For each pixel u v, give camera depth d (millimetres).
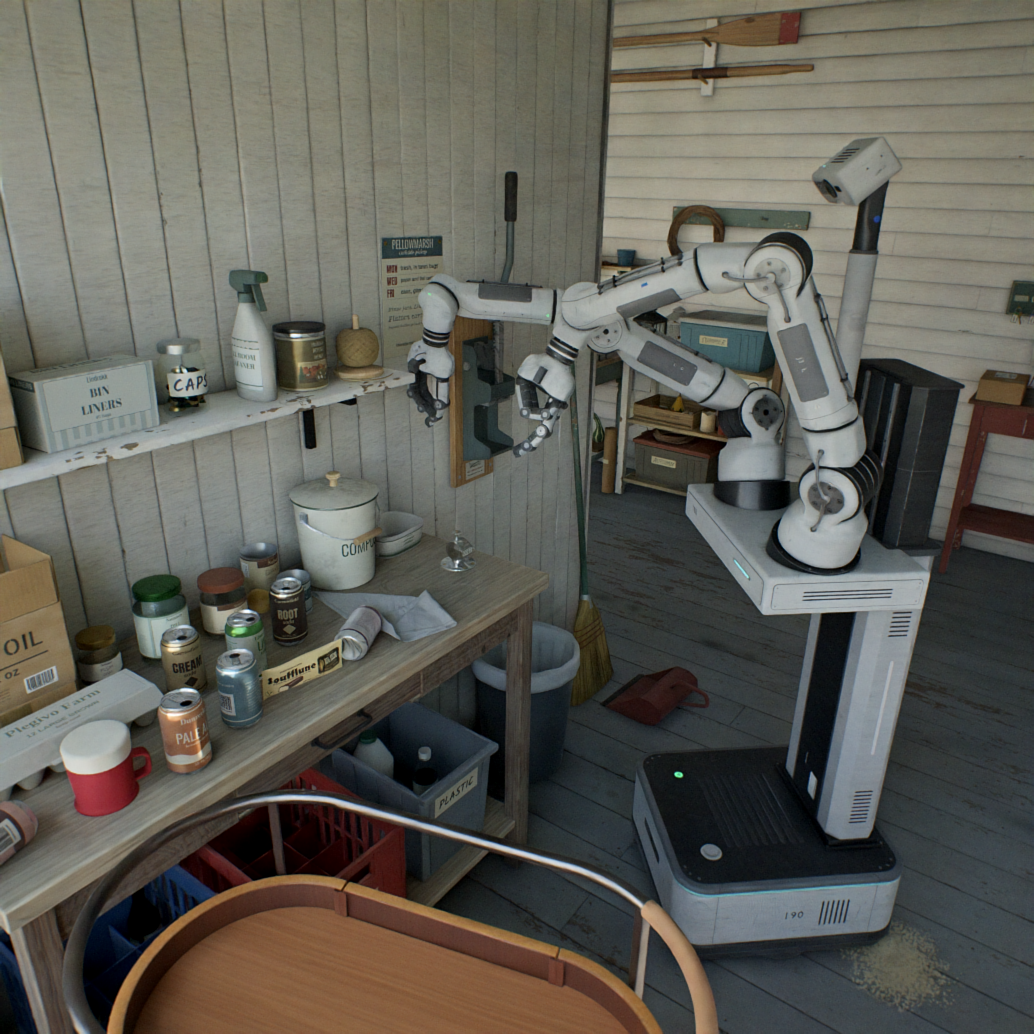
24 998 1504
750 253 1347
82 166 1373
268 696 1459
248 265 1669
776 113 4154
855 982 1931
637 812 2230
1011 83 3567
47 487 1450
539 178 2365
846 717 1863
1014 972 1961
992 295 3838
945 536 4270
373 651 1608
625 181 4728
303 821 2049
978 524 3844
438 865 2009
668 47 4370
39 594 1287
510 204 2138
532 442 1612
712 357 4320
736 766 2228
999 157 3659
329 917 1210
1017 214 3693
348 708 1466
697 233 4566
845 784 1910
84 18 1325
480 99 2094
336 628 1686
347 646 1566
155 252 1507
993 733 2808
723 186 4412
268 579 1756
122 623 1630
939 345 4025
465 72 2030
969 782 2577
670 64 4378
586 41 2391
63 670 1348
